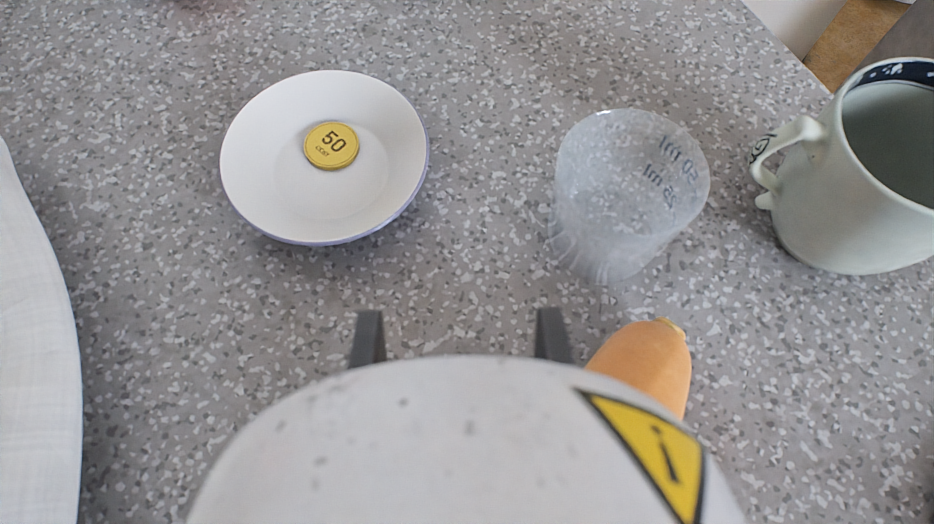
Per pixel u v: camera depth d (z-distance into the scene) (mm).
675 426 76
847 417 223
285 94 259
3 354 190
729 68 290
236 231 250
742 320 238
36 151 264
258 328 233
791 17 1254
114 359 227
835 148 195
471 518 56
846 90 200
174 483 210
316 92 262
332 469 63
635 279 244
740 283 244
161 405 221
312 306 237
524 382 72
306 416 72
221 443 215
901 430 222
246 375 226
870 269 218
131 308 236
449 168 264
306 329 233
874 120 232
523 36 296
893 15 1532
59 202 254
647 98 282
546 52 292
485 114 277
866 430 221
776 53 294
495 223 254
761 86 286
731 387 227
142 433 216
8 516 161
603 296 241
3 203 211
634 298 241
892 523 209
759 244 252
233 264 244
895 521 209
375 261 246
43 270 208
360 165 257
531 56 291
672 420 78
